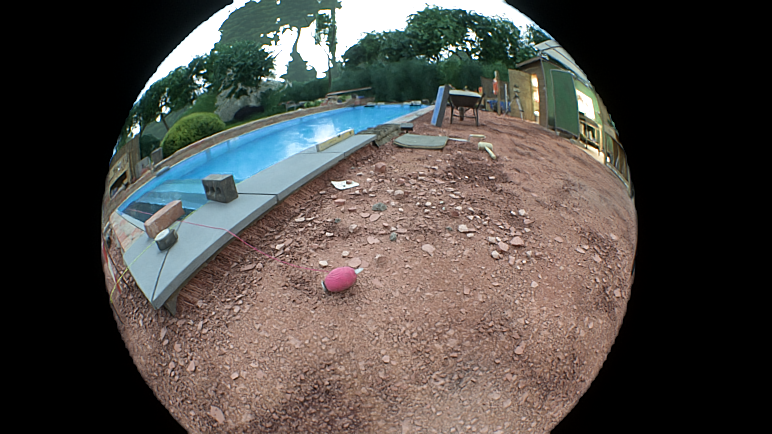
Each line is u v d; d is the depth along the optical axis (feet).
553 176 4.147
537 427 0.645
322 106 27.466
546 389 0.894
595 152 10.164
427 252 2.268
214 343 1.426
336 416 1.043
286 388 1.187
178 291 1.661
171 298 1.566
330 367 1.324
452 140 6.927
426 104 29.189
